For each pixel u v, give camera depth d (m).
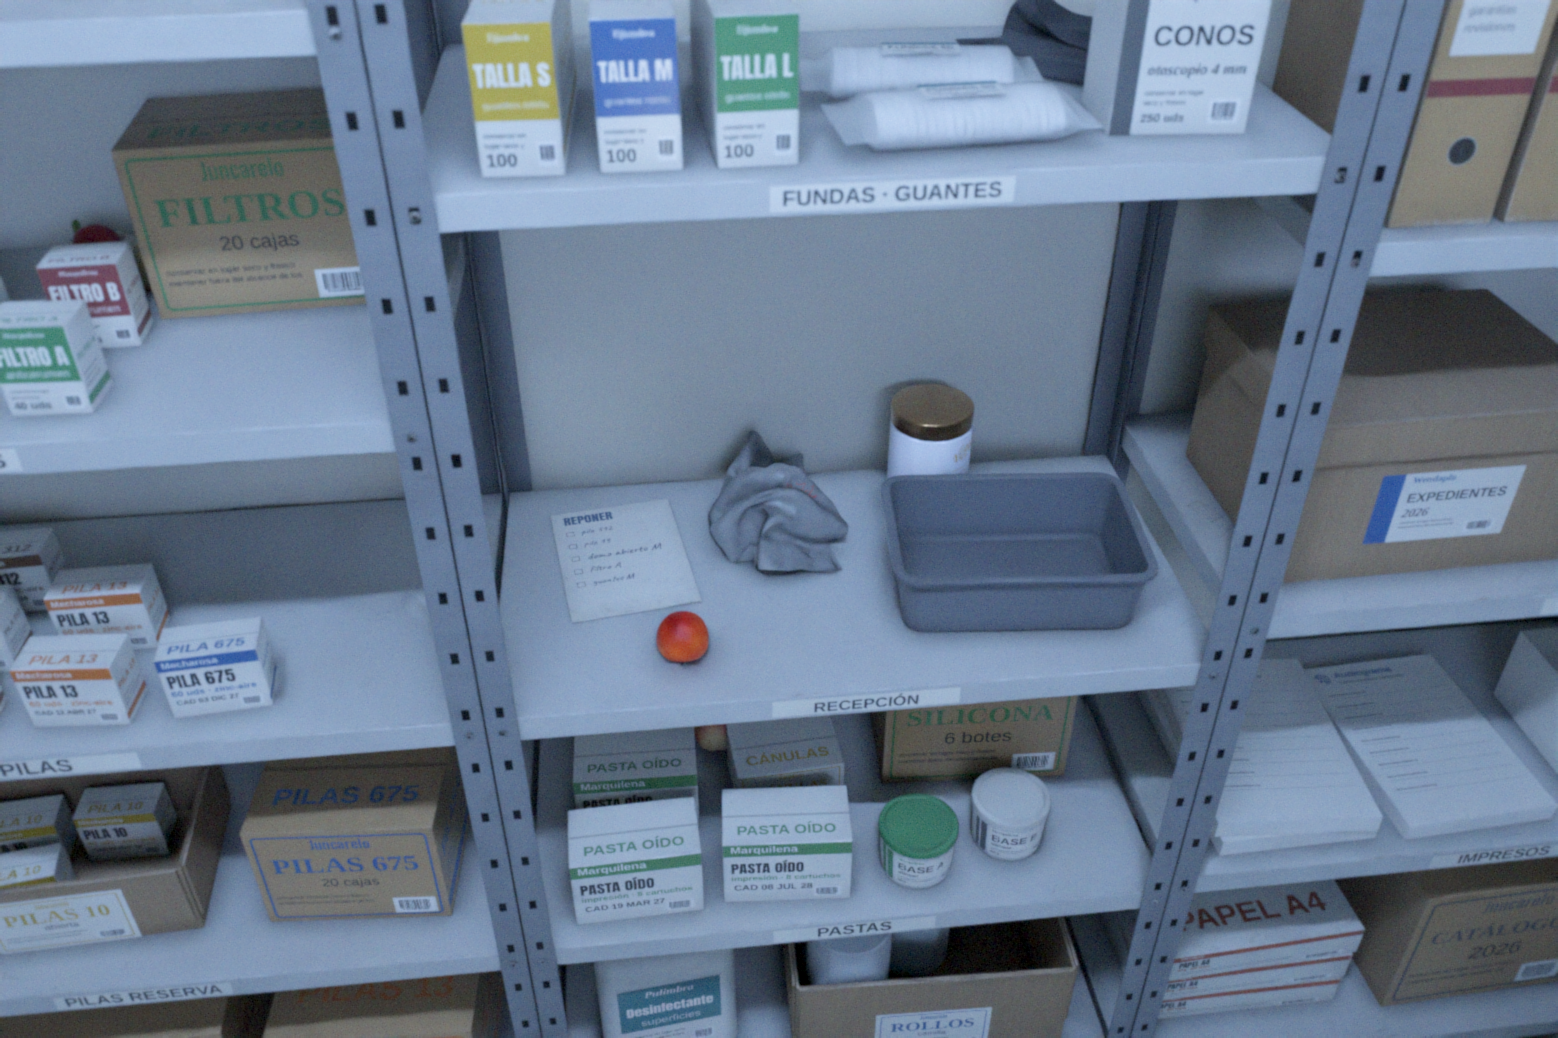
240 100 1.295
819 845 1.565
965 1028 1.825
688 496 1.666
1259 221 1.592
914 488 1.551
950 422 1.547
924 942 1.941
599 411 1.641
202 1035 1.670
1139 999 1.762
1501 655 1.958
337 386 1.175
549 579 1.529
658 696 1.369
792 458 1.693
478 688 1.320
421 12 1.330
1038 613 1.432
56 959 1.550
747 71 1.018
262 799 1.544
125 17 0.919
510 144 1.030
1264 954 1.869
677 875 1.566
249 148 1.201
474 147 1.101
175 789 1.711
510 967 1.570
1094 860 1.672
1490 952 1.907
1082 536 1.587
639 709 1.355
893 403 1.582
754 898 1.617
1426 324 1.480
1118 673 1.404
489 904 1.500
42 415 1.135
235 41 0.935
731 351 1.613
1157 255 1.585
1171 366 1.699
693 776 1.653
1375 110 1.062
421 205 1.017
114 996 1.523
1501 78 1.092
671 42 0.999
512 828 1.431
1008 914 1.625
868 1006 1.777
